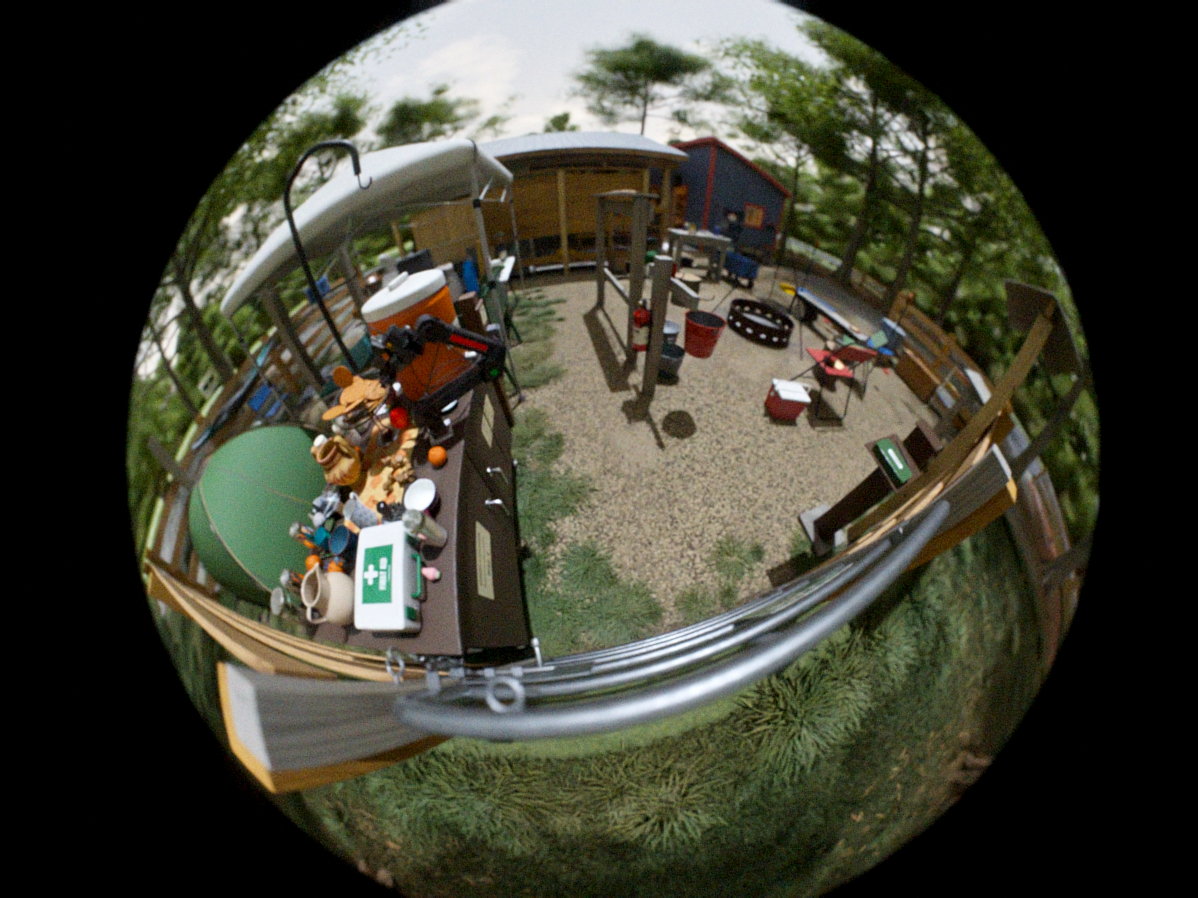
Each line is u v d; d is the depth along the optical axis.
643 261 1.726
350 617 0.383
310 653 0.308
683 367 2.492
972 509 0.251
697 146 4.044
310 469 1.274
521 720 0.170
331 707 0.095
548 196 3.081
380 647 0.405
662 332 1.755
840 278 7.560
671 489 1.708
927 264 10.838
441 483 0.696
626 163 2.780
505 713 0.176
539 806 0.543
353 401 0.592
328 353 3.353
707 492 1.694
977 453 0.337
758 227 5.669
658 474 1.775
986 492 0.211
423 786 0.456
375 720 0.141
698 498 1.672
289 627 0.804
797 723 0.752
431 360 0.780
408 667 0.580
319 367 3.030
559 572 1.393
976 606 0.722
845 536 1.446
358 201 0.585
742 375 2.468
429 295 0.648
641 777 0.679
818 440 1.994
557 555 1.449
